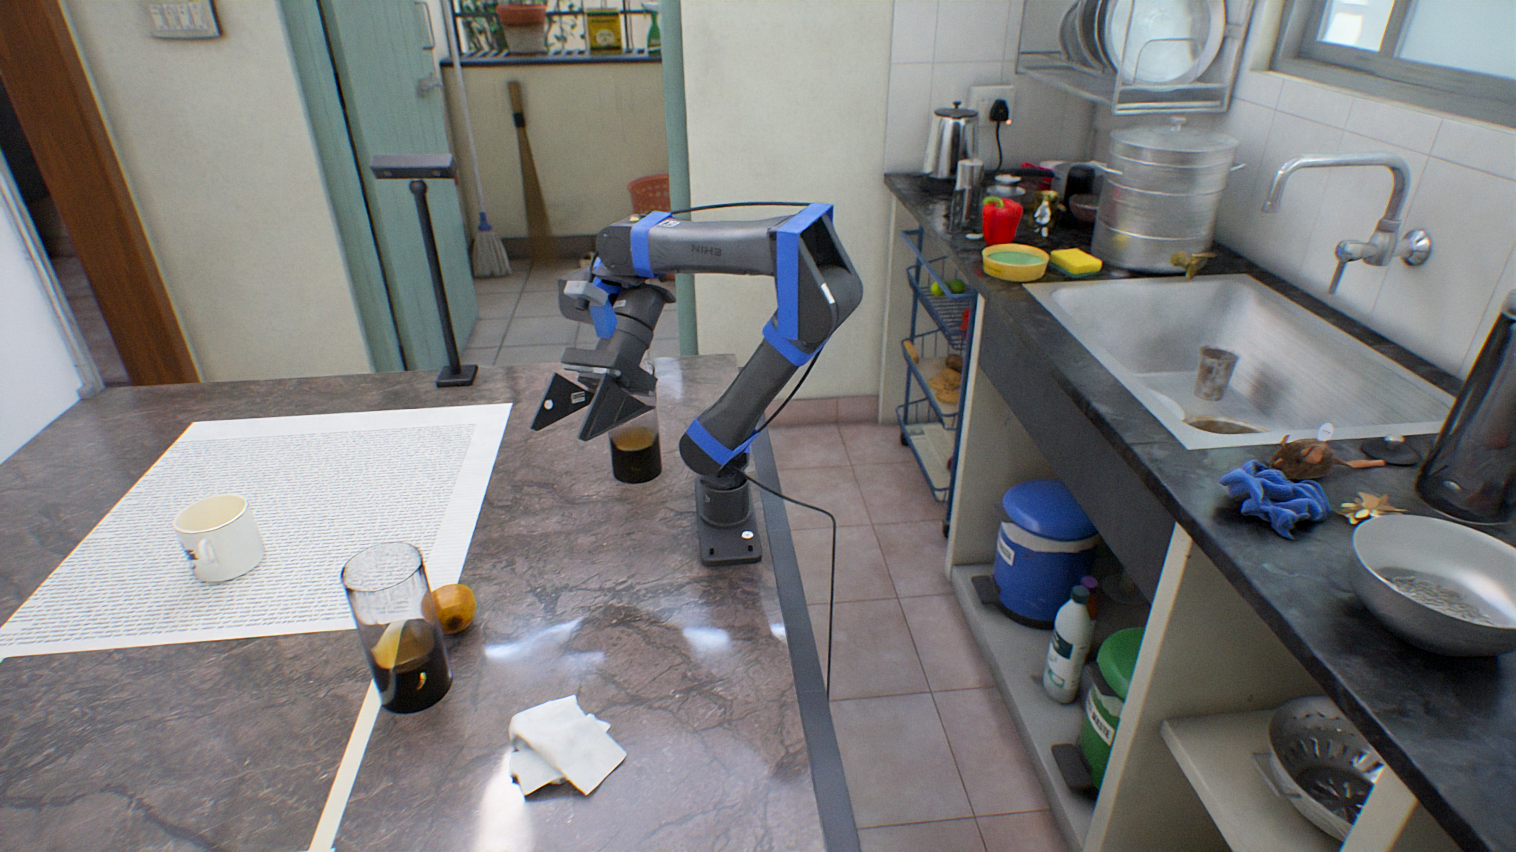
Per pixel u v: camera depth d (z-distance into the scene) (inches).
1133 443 47.07
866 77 93.55
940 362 100.74
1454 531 35.74
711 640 36.90
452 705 33.92
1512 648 31.21
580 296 38.14
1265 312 65.40
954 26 91.64
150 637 37.29
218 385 58.05
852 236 102.25
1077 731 67.51
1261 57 70.72
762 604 38.84
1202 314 69.25
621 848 28.59
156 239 94.11
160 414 54.61
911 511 97.01
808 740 32.47
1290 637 34.79
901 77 93.63
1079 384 53.06
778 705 33.79
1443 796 27.96
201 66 86.37
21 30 80.23
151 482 47.82
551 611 38.55
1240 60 72.02
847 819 29.58
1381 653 33.35
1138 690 49.63
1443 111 55.31
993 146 98.40
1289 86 66.48
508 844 28.75
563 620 38.04
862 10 90.21
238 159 90.99
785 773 31.07
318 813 29.82
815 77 93.00
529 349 135.26
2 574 41.08
